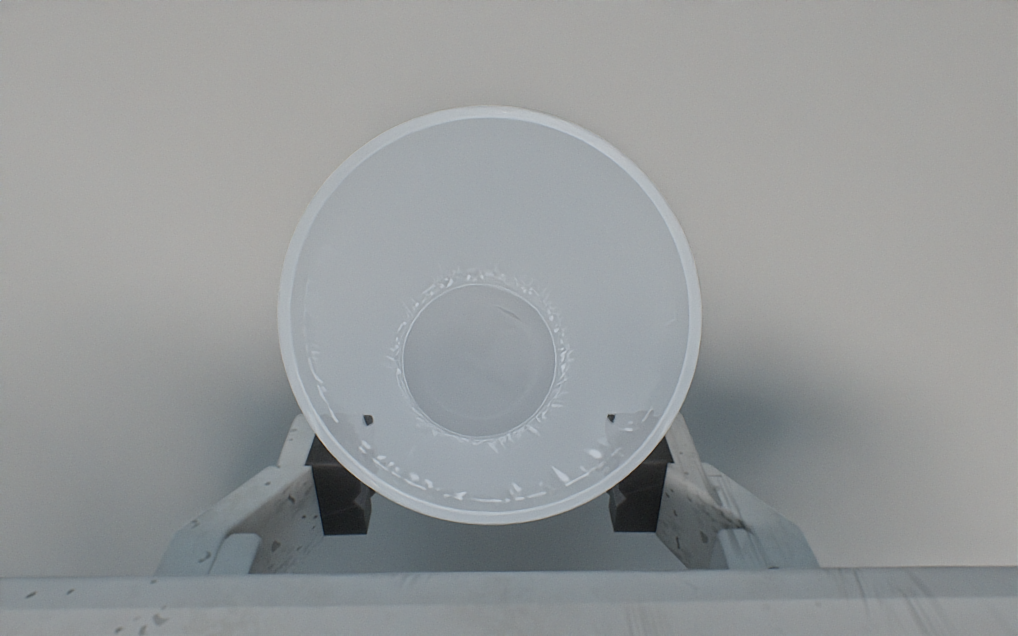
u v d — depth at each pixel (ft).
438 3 0.742
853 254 0.733
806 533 0.687
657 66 0.749
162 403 0.663
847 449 0.702
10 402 0.653
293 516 0.392
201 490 0.654
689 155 0.736
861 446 0.704
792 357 0.712
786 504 0.690
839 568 0.305
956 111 0.766
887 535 0.693
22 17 0.708
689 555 0.405
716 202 0.731
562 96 0.736
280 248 0.692
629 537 0.675
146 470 0.653
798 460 0.697
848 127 0.754
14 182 0.683
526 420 0.682
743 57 0.757
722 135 0.742
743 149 0.742
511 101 0.731
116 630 0.268
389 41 0.732
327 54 0.725
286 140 0.708
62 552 0.638
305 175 0.705
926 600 0.285
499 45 0.740
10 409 0.652
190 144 0.701
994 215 0.751
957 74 0.773
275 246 0.692
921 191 0.749
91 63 0.706
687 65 0.751
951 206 0.749
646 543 0.675
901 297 0.730
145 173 0.694
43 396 0.656
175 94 0.707
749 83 0.753
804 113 0.753
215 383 0.669
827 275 0.728
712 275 0.719
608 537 0.674
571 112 0.734
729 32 0.761
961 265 0.740
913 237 0.741
